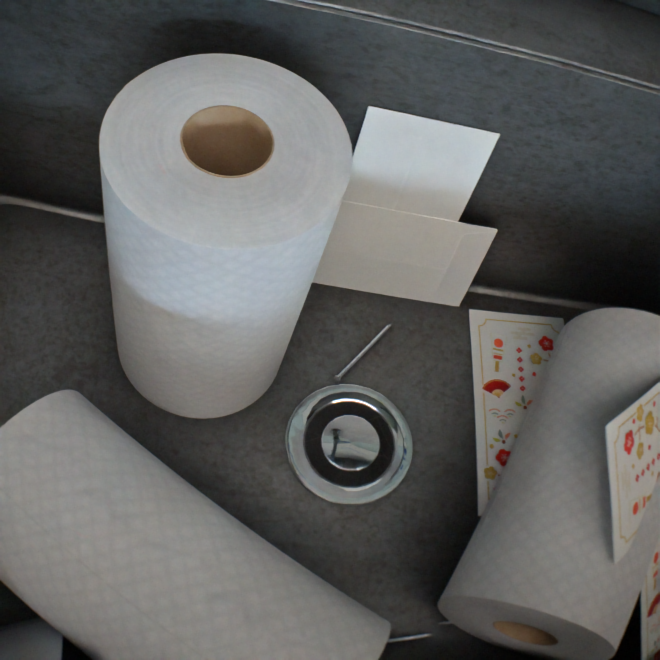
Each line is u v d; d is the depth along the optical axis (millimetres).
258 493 464
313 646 300
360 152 491
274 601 316
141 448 388
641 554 350
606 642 315
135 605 302
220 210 327
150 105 359
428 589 434
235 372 432
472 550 389
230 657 290
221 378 434
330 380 527
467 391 537
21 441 344
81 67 466
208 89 372
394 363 544
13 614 377
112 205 336
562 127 458
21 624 367
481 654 404
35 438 348
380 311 571
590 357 453
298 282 374
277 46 438
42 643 312
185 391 451
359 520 462
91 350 510
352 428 502
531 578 339
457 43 420
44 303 526
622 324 461
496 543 374
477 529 409
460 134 471
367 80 449
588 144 466
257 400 508
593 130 456
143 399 494
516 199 514
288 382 521
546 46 429
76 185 558
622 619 325
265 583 325
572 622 313
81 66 466
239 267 328
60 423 362
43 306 525
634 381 422
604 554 341
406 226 533
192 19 429
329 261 561
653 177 481
